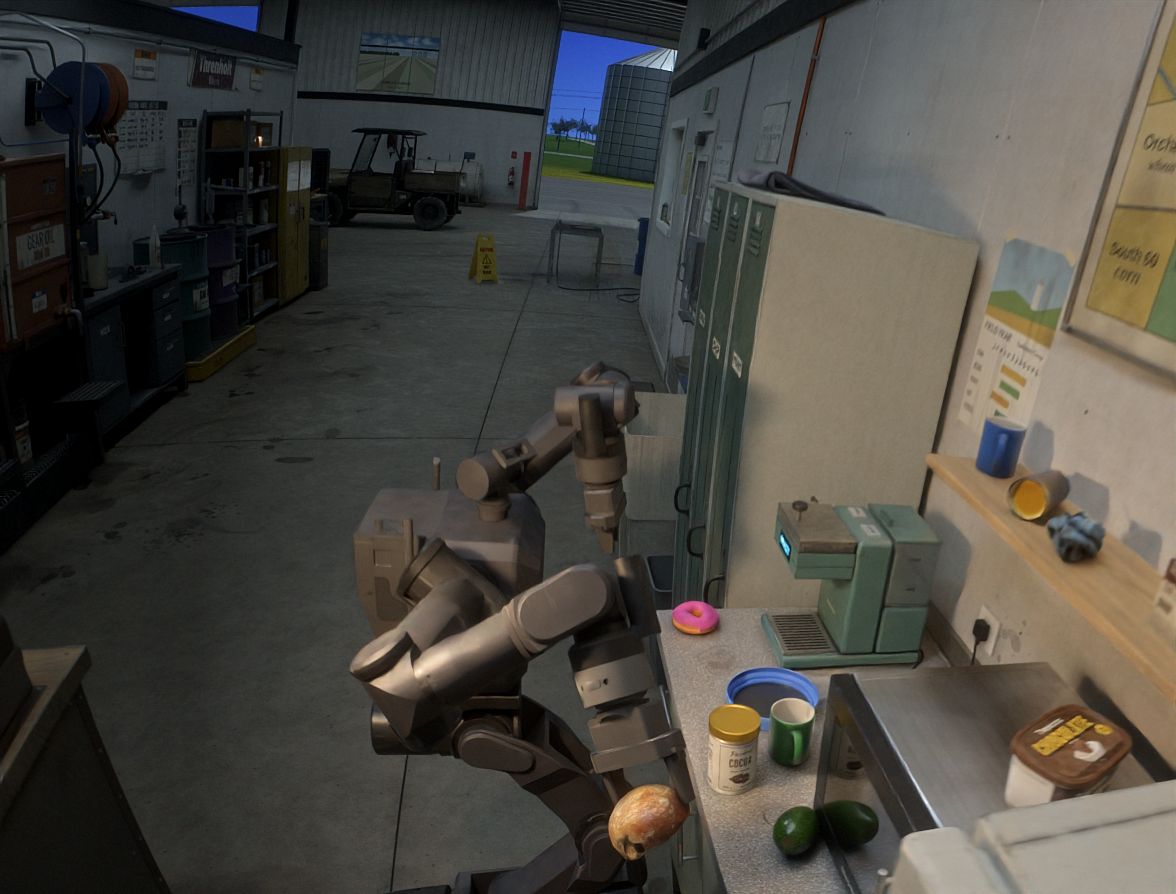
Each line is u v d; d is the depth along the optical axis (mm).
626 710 822
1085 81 1295
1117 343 1263
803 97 2701
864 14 2232
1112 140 1248
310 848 1702
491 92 14869
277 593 2459
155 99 2949
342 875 1688
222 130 3855
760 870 1141
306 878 1628
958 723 1116
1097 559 1203
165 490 2692
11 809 641
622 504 1258
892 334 1606
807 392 1582
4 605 1696
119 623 1952
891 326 1594
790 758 1343
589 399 1069
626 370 6189
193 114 3542
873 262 1493
